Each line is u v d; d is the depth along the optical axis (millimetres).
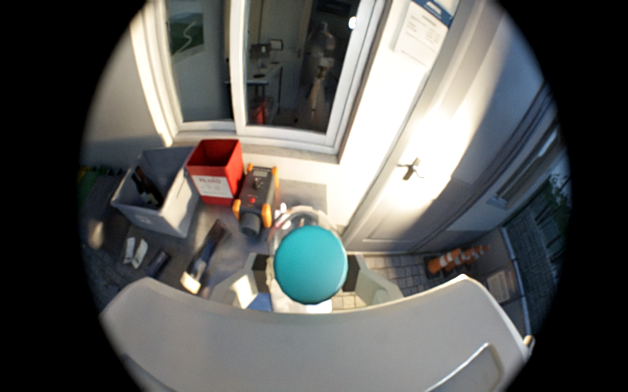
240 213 499
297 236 61
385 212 974
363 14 284
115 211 364
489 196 842
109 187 326
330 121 584
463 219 1105
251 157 611
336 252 63
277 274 58
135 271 287
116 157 417
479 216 1097
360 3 257
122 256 277
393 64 348
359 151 607
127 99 243
